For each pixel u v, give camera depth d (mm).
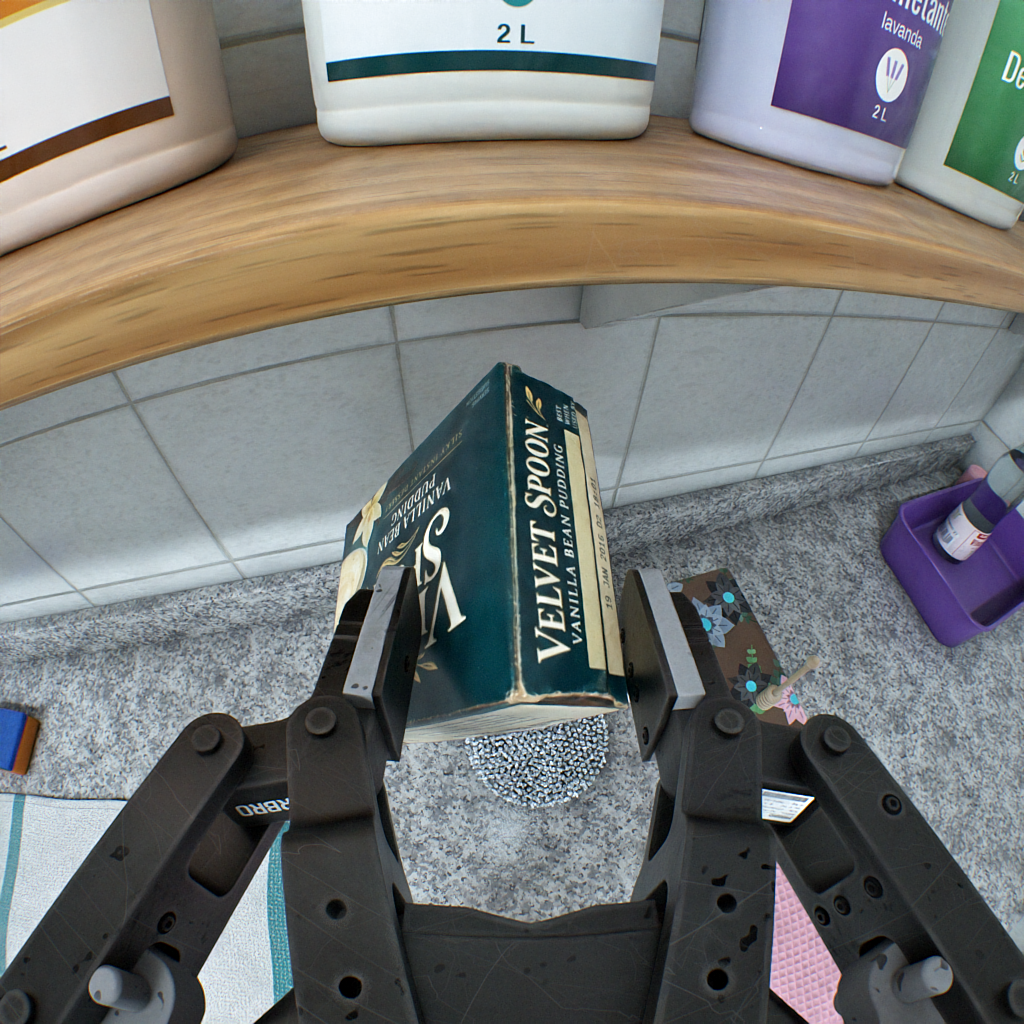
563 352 358
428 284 85
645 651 91
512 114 113
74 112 75
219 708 439
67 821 331
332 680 82
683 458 496
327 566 474
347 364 319
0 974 212
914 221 115
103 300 66
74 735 395
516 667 87
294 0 144
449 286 87
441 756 425
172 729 418
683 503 534
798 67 114
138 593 435
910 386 503
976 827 333
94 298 65
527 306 320
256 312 79
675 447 479
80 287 63
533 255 86
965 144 142
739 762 63
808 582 548
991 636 482
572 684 91
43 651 432
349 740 66
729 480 552
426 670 111
